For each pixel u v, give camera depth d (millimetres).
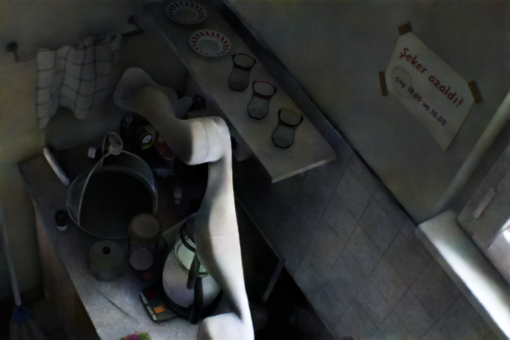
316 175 1592
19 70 1658
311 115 1537
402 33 1214
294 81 1558
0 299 2417
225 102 1528
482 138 1136
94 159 1972
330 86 1459
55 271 2108
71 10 1611
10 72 1645
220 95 1540
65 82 1711
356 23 1321
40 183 1867
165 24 1680
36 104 1664
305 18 1463
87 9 1639
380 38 1274
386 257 1444
